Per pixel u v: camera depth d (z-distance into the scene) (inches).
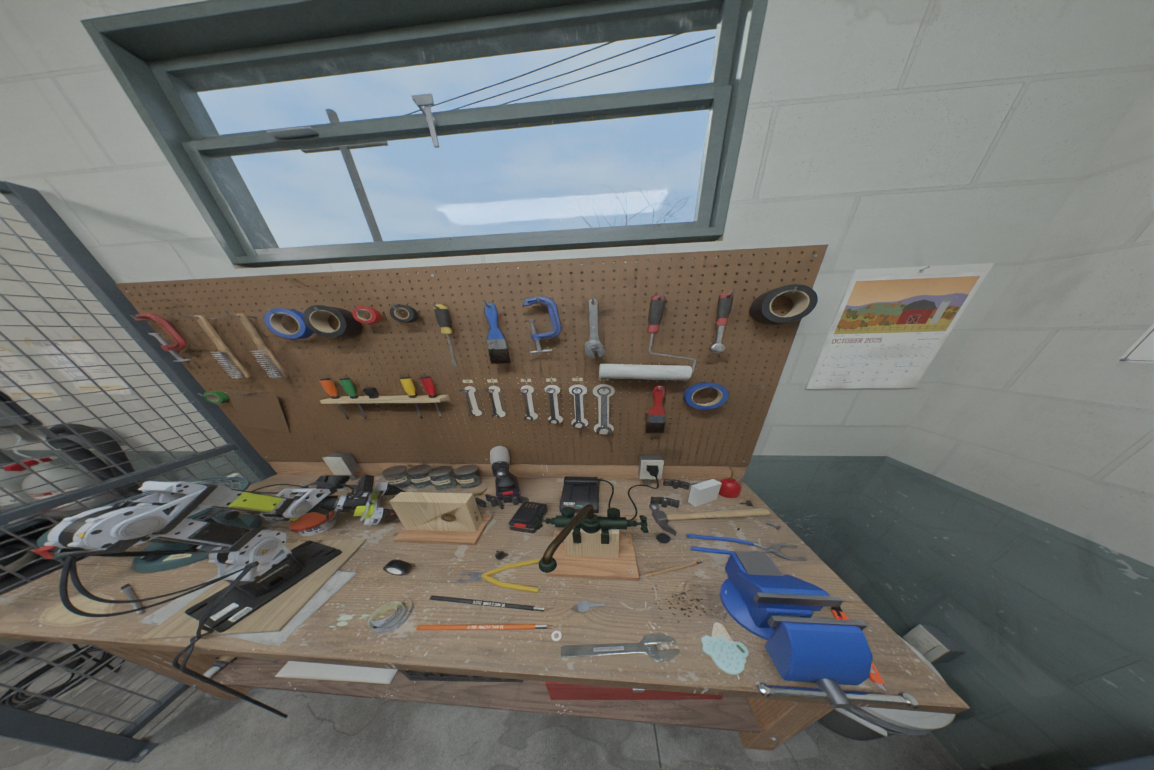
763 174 21.81
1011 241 22.90
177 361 32.44
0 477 43.79
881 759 28.91
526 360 30.57
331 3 19.02
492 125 22.59
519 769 28.98
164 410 39.45
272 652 18.47
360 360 32.03
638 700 29.00
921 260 24.00
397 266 27.25
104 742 28.85
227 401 35.31
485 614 20.57
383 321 29.39
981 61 18.16
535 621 19.95
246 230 27.79
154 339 32.61
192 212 26.04
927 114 19.55
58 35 20.54
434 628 19.46
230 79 24.23
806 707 21.76
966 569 27.54
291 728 32.59
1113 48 17.53
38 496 41.81
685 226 24.82
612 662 17.32
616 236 24.66
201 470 45.90
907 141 20.31
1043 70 18.18
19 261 29.66
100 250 28.46
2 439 45.34
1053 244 21.96
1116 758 19.68
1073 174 20.60
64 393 39.11
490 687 30.45
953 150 20.39
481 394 33.28
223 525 19.68
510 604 21.01
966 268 23.93
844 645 14.26
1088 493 20.60
